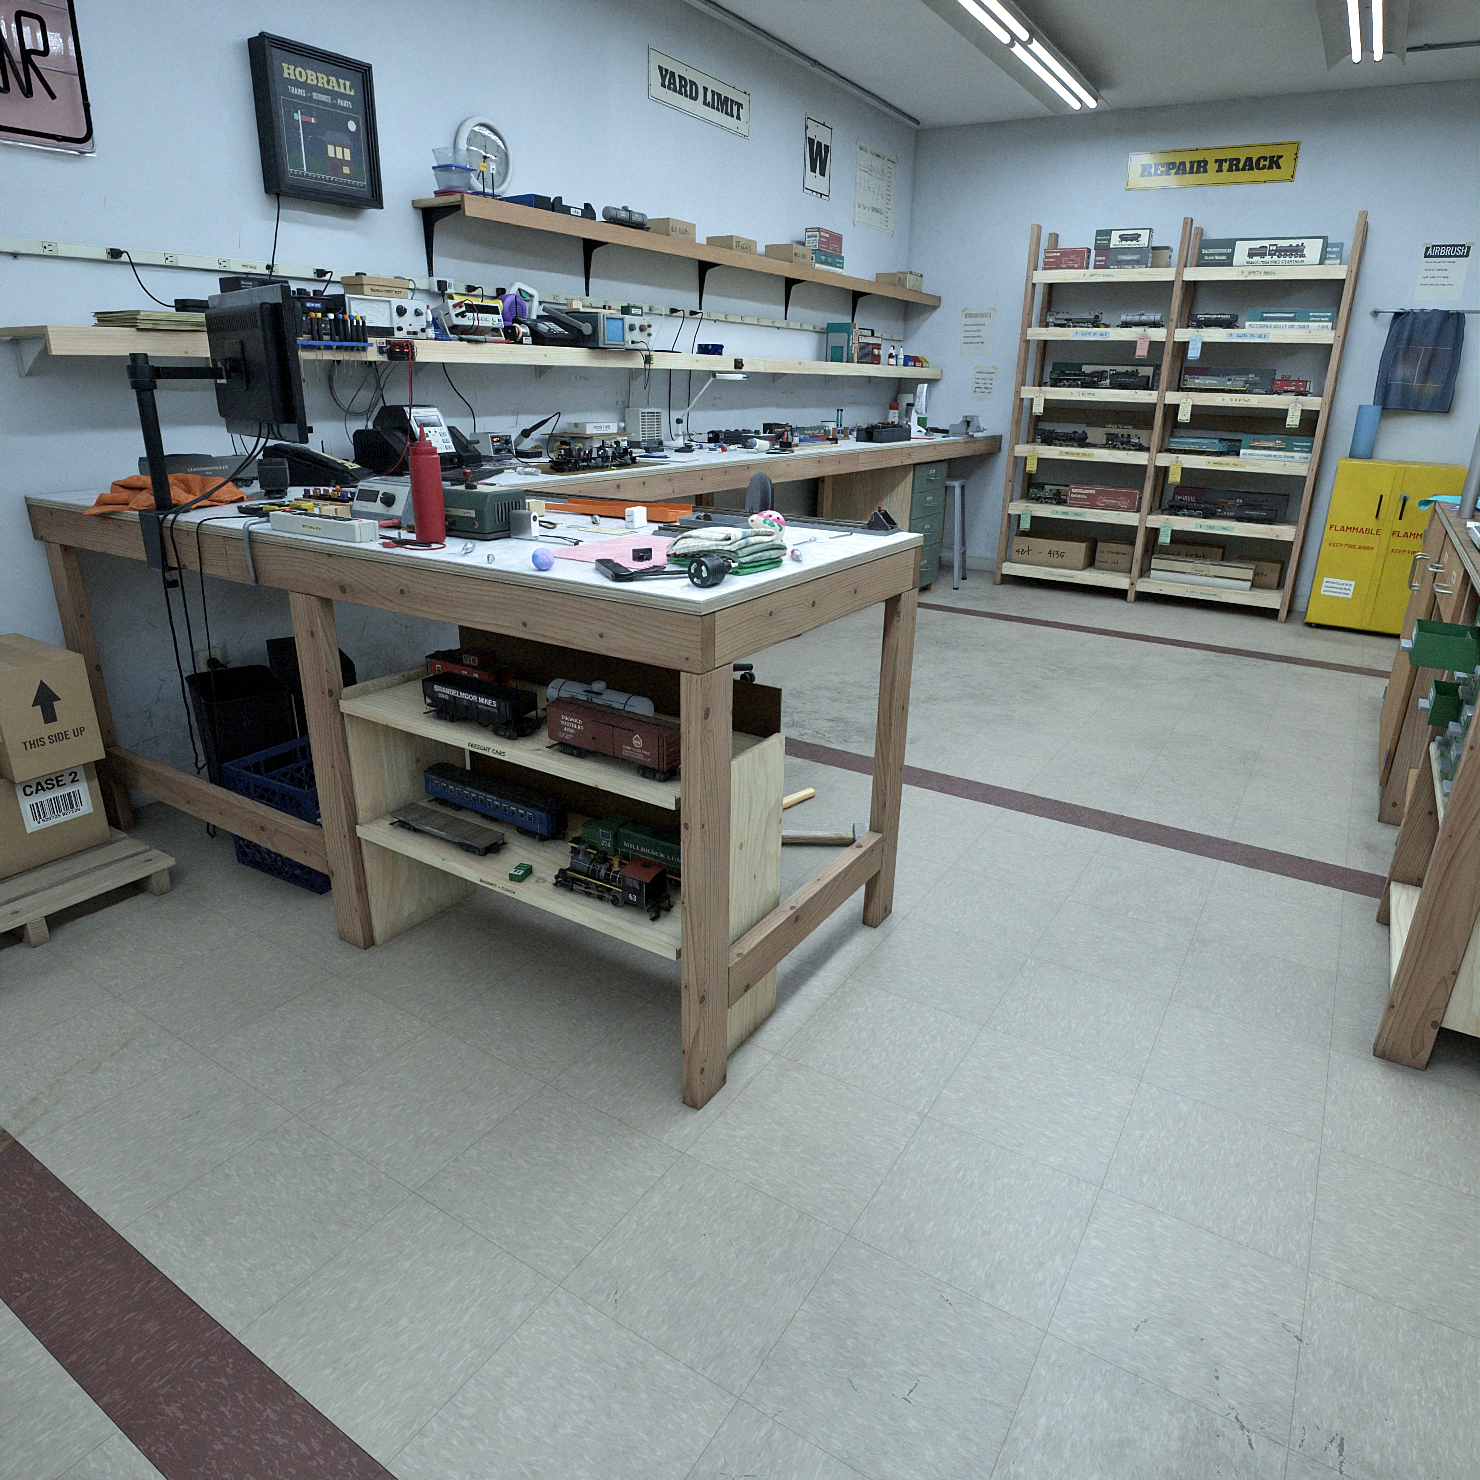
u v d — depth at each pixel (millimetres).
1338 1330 1305
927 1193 1530
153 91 2451
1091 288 5823
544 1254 1406
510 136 3449
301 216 2863
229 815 2293
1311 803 3021
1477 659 1795
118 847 2390
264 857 2439
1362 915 2373
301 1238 1417
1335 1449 1151
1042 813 2910
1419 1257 1418
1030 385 6176
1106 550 5986
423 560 1662
